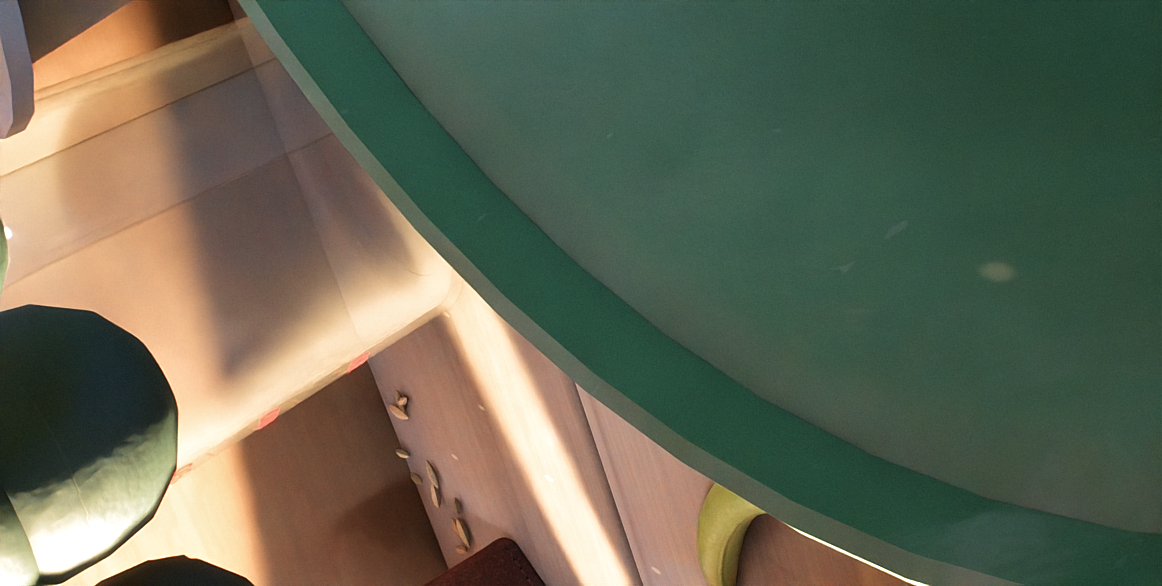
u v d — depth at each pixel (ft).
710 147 0.454
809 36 0.477
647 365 0.419
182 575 0.320
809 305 0.405
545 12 0.485
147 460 0.277
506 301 0.442
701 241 0.431
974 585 0.322
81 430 0.268
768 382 0.403
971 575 0.323
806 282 0.411
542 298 0.441
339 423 2.062
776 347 0.403
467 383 1.803
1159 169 0.405
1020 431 0.343
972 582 0.322
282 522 2.048
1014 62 0.457
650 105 0.466
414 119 0.480
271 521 2.040
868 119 0.452
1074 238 0.394
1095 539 0.317
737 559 1.440
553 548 1.820
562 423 1.646
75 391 0.269
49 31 0.999
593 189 0.449
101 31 1.822
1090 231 0.393
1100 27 0.460
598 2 0.487
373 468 2.098
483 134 0.472
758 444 0.388
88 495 0.270
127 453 0.273
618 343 0.427
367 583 2.126
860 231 0.421
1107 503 0.321
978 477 0.350
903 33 0.473
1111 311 0.363
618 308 0.436
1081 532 0.321
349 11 0.496
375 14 0.491
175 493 1.969
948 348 0.376
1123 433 0.321
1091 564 0.309
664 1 0.487
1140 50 0.448
